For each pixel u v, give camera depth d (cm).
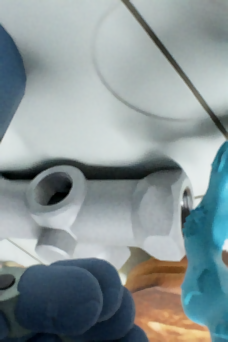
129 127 19.5
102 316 9.2
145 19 14.8
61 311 7.7
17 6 15.6
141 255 29.3
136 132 19.6
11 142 22.6
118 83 17.5
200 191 22.0
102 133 20.3
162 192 19.0
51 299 7.8
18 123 21.2
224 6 13.6
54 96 19.1
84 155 22.0
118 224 20.0
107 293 9.1
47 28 16.1
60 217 20.5
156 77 16.8
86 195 20.9
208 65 15.7
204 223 15.4
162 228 18.7
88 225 20.6
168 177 19.9
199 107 17.5
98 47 16.3
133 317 10.5
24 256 34.6
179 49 15.5
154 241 19.2
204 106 17.4
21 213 22.1
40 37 16.6
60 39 16.4
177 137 19.2
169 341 28.2
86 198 20.8
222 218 15.4
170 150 20.0
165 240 18.8
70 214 20.6
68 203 20.4
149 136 19.6
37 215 20.8
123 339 10.7
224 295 12.5
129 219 19.7
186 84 16.7
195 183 21.5
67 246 20.9
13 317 8.1
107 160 21.8
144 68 16.6
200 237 15.3
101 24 15.4
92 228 20.6
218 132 18.3
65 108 19.5
